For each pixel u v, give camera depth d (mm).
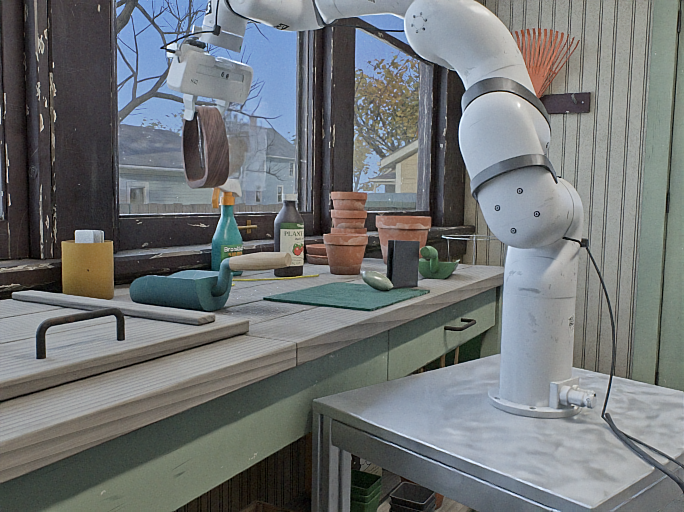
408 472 769
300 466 2026
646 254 2875
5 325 794
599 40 2921
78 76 1229
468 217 3273
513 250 883
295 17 1139
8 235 1170
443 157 3000
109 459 598
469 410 862
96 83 1266
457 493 714
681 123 2792
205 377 664
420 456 753
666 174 2814
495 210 789
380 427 798
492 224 798
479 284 1487
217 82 1178
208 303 1021
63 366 612
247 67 1225
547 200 761
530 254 863
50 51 1176
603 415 809
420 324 1261
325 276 1512
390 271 1285
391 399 904
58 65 1190
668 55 2777
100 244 1093
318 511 902
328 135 2082
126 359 678
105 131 1291
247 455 787
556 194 765
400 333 1177
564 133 3023
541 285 836
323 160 2098
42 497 538
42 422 514
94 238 1120
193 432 698
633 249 2916
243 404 774
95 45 1258
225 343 802
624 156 2910
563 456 711
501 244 3206
